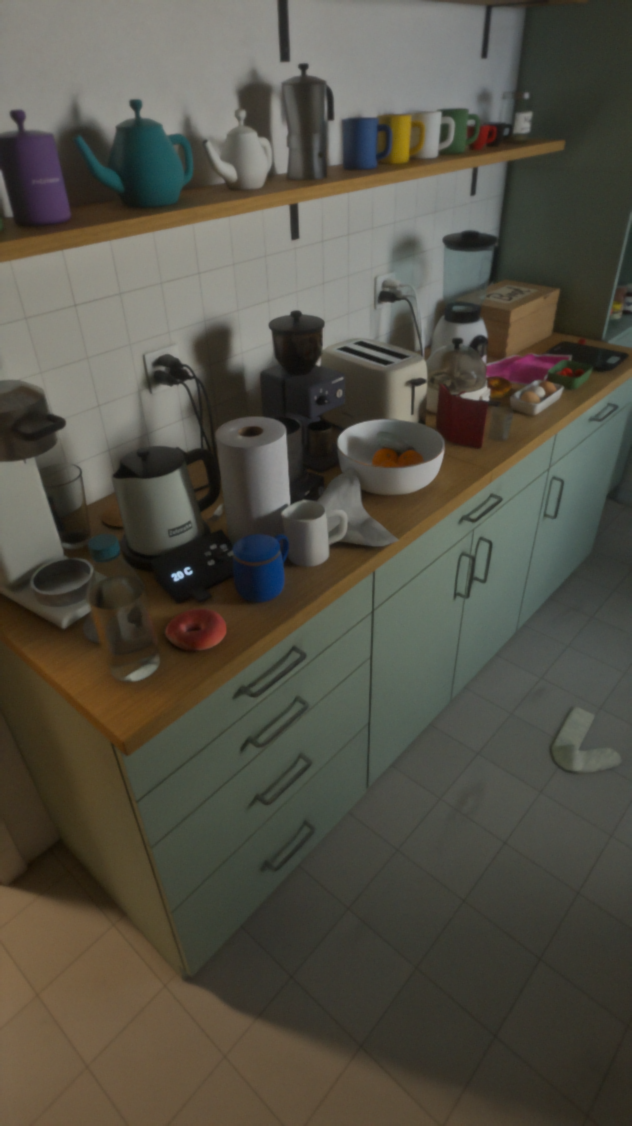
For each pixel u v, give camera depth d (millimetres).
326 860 1715
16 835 1659
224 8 1252
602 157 1966
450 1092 1320
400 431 1521
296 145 1362
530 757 1954
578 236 2109
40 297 1192
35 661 1053
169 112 1249
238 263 1492
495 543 1773
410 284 1999
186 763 1098
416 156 1650
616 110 1890
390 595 1424
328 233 1665
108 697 988
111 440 1419
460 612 1773
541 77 1977
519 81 2021
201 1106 1312
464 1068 1351
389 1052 1377
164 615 1135
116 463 1451
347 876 1680
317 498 1415
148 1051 1389
